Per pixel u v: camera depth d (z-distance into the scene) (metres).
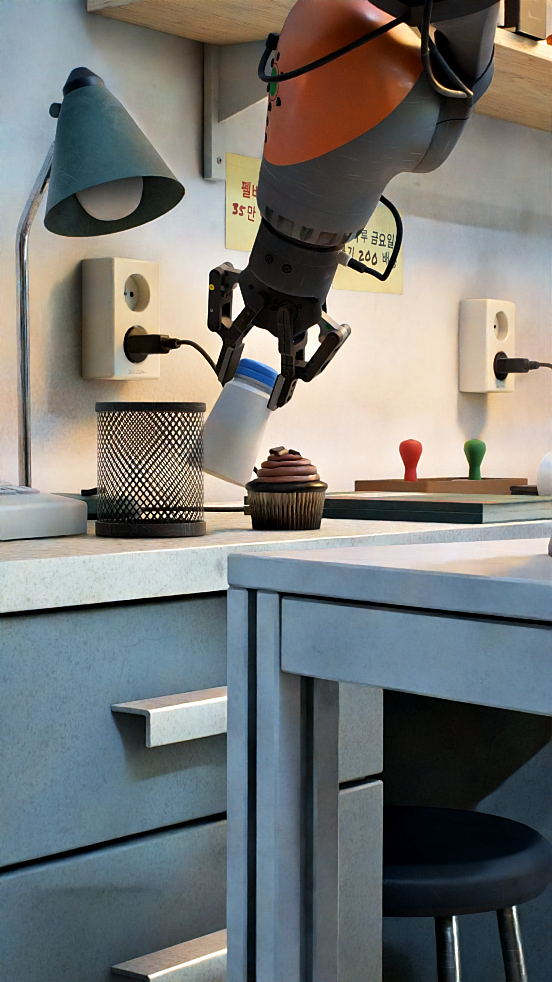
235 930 0.904
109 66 1.898
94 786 1.182
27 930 1.137
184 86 1.991
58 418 1.849
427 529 1.482
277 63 1.503
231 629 0.903
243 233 2.073
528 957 2.058
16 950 1.130
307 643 0.860
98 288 1.858
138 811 1.215
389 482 2.110
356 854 1.412
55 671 1.152
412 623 0.803
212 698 1.223
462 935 2.109
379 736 1.434
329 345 1.620
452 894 1.654
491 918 2.086
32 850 1.139
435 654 0.792
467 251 2.447
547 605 0.738
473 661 0.774
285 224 1.556
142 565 1.197
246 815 0.897
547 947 2.043
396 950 2.165
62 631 1.156
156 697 1.227
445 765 2.119
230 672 0.904
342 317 2.227
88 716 1.176
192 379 2.011
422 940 2.143
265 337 2.110
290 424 2.150
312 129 1.489
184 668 1.249
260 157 2.097
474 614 0.788
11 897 1.125
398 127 1.487
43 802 1.146
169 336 1.979
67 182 1.586
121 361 1.859
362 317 2.260
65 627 1.158
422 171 1.550
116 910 1.200
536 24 2.038
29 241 1.813
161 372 1.970
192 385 2.011
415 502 1.610
